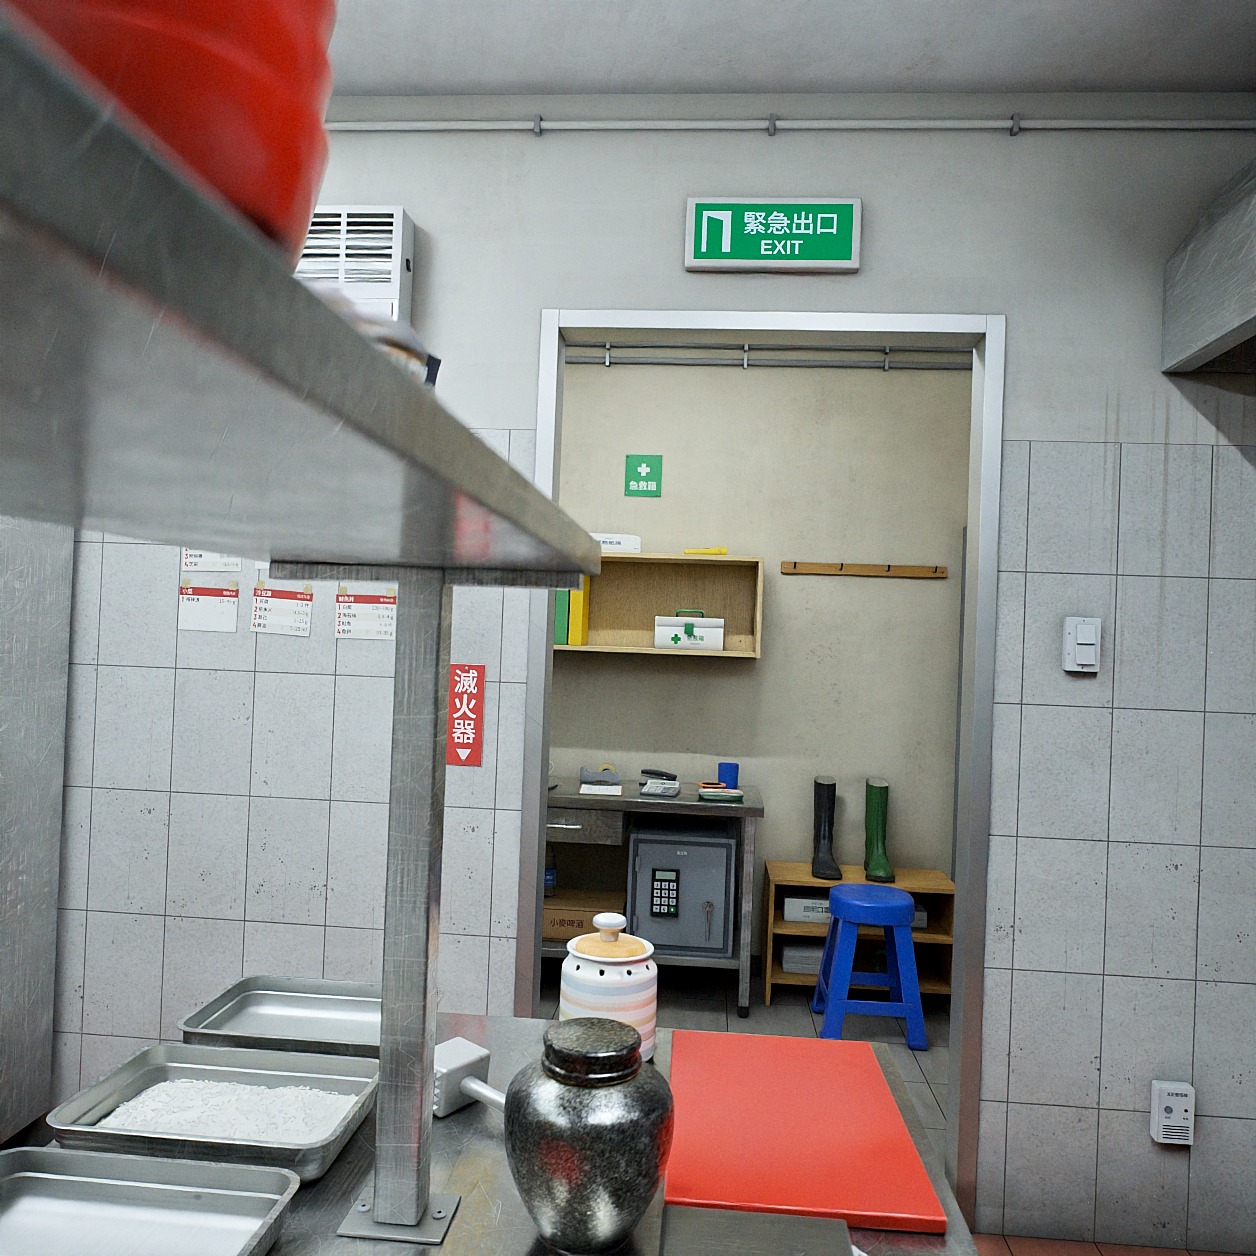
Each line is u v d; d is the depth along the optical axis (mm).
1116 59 2189
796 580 4043
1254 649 2274
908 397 4019
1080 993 2293
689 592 4068
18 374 236
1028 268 2327
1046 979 2300
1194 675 2284
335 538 640
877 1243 880
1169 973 2278
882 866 3760
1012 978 2306
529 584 877
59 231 155
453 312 2436
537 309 2419
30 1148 896
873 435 4028
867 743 4011
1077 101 2324
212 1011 1266
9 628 2231
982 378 2343
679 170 2397
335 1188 934
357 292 2352
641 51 2231
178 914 2468
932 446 4008
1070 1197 2288
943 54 2197
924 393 4014
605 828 3601
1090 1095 2288
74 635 2501
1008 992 2306
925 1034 3349
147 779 2480
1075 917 2297
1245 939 2266
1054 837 2303
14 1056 2297
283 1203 827
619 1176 817
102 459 357
